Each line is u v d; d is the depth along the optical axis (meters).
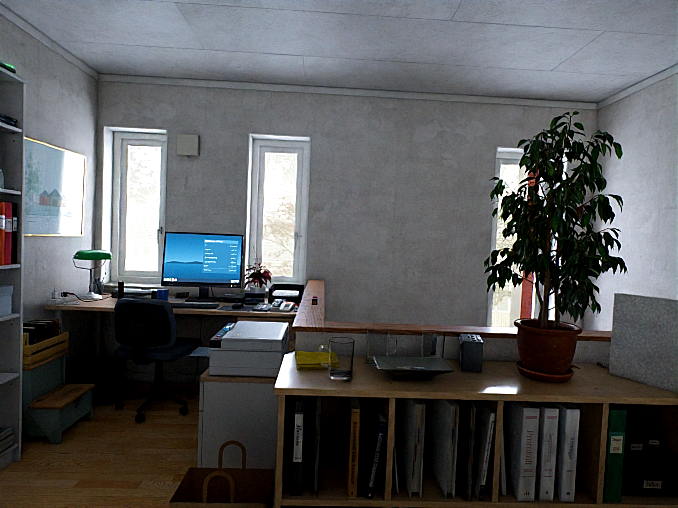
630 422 1.627
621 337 1.646
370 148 3.621
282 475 1.413
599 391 1.473
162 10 2.441
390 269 3.671
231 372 2.027
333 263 3.647
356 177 3.626
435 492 1.482
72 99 3.164
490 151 3.667
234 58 3.074
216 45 2.871
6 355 2.304
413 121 3.627
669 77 2.920
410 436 1.474
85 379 3.076
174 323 2.856
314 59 3.031
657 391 1.498
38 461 2.336
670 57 2.760
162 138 3.688
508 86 3.392
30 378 2.513
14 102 2.251
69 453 2.431
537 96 3.593
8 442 2.272
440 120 3.637
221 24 2.576
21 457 2.368
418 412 1.454
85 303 3.022
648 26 2.388
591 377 1.627
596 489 1.460
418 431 1.454
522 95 3.584
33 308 2.829
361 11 2.359
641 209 3.129
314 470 1.588
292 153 3.776
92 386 2.843
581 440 1.553
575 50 2.719
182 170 3.560
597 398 1.426
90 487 2.124
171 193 3.564
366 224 3.646
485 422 1.470
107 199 3.610
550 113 3.676
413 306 3.693
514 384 1.508
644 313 1.580
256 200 3.745
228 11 2.421
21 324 2.307
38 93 2.792
